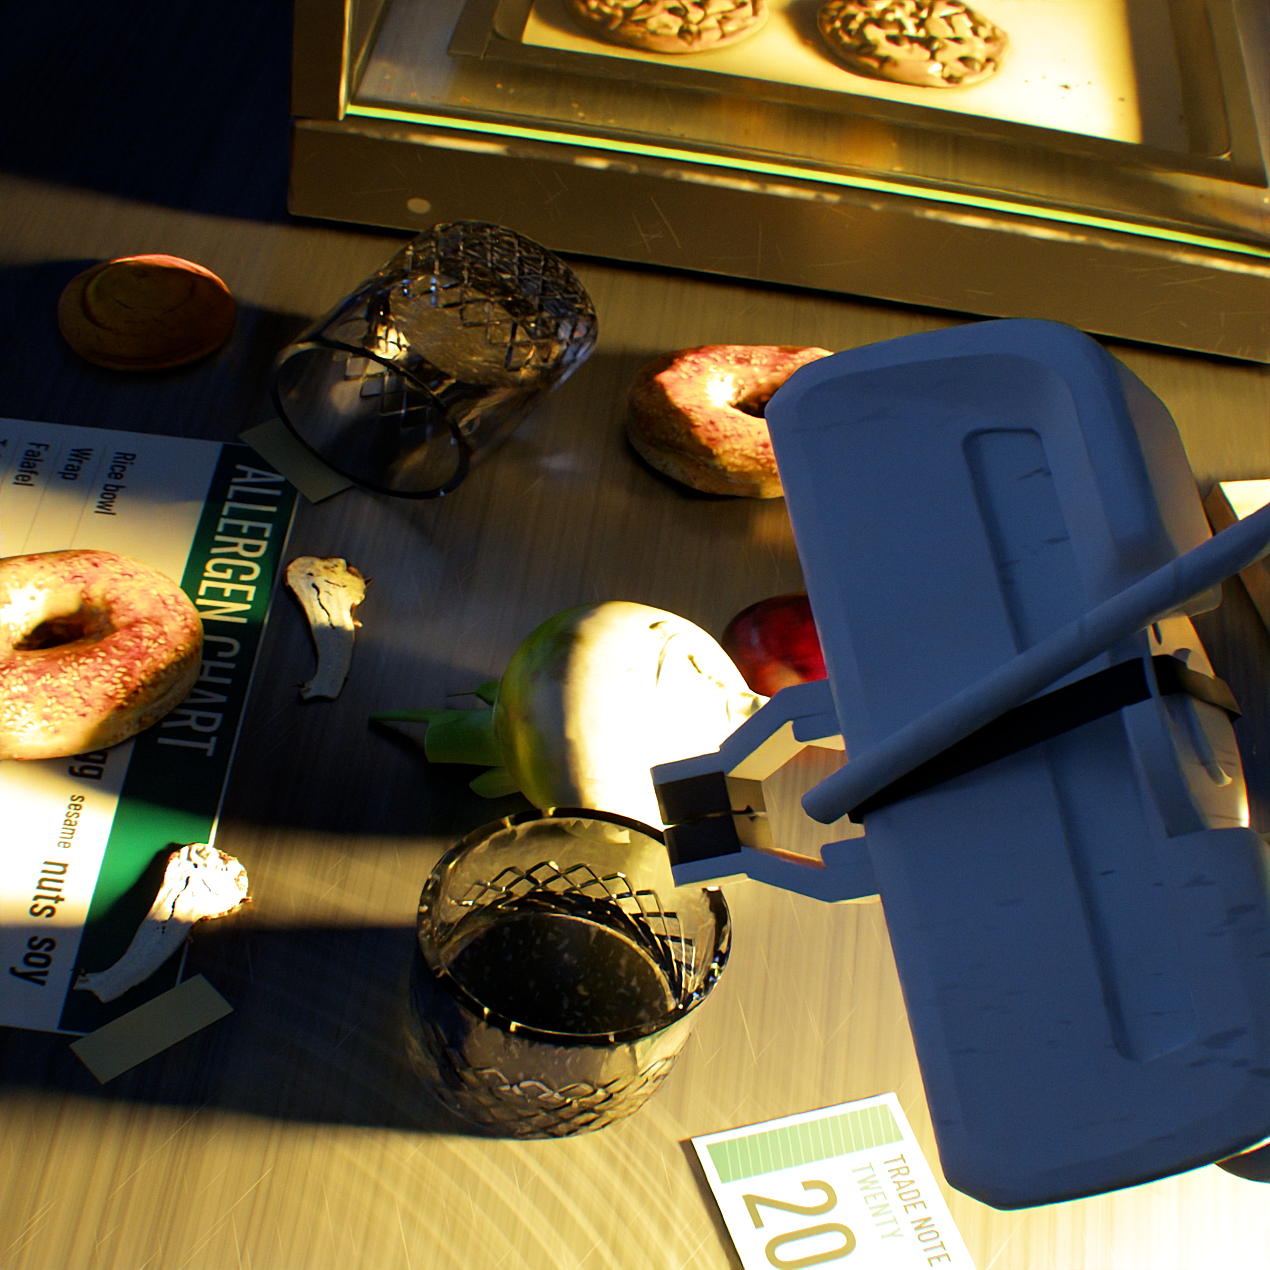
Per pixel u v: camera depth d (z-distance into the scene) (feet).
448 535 2.452
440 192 2.663
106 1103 1.933
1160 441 1.278
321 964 2.064
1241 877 1.166
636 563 2.460
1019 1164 1.197
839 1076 2.054
